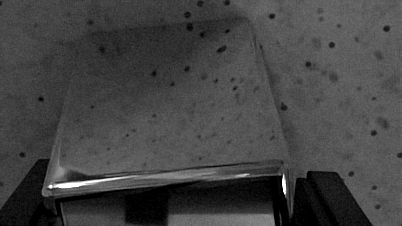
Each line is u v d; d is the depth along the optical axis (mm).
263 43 165
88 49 153
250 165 109
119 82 137
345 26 164
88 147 118
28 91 168
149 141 117
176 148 115
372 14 163
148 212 111
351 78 169
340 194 129
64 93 169
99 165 112
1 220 109
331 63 167
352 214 119
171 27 159
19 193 122
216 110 124
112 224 111
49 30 162
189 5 161
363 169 179
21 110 170
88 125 124
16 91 168
